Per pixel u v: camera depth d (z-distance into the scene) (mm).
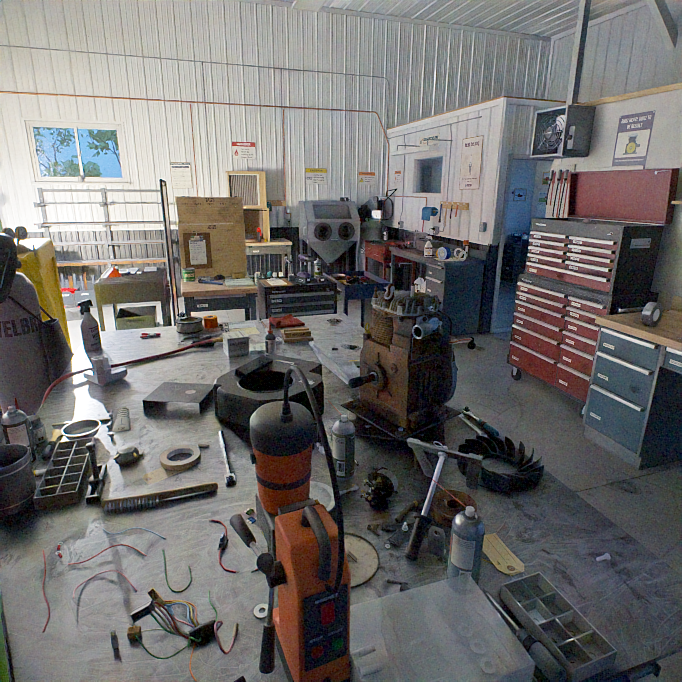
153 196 6956
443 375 1548
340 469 1309
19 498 1169
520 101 5003
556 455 3105
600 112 3705
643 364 2812
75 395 1836
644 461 2935
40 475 1324
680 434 2967
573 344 3552
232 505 1208
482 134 5363
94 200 6728
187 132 6854
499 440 1466
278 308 3979
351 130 7577
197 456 1395
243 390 1594
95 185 6678
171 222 7138
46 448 1416
